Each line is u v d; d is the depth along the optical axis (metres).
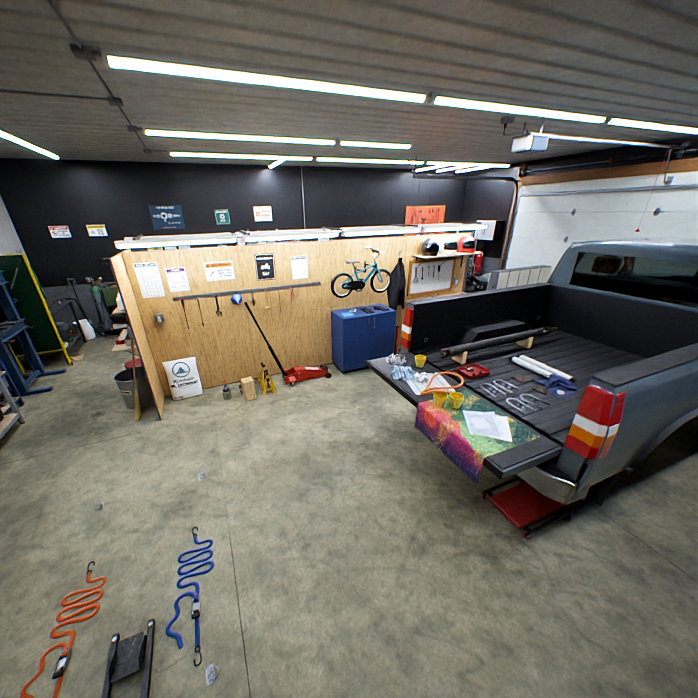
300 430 3.606
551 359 3.108
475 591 2.058
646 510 2.572
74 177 5.742
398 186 8.150
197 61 2.089
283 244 4.121
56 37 1.797
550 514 2.558
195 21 1.669
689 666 1.703
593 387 1.747
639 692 1.617
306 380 4.665
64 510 2.692
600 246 3.333
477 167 7.824
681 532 2.395
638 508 2.591
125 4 1.542
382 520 2.541
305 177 7.221
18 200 5.583
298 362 4.912
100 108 2.975
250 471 3.052
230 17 1.634
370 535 2.426
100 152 5.044
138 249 6.545
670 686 1.634
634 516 2.525
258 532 2.469
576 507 2.504
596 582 2.091
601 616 1.918
